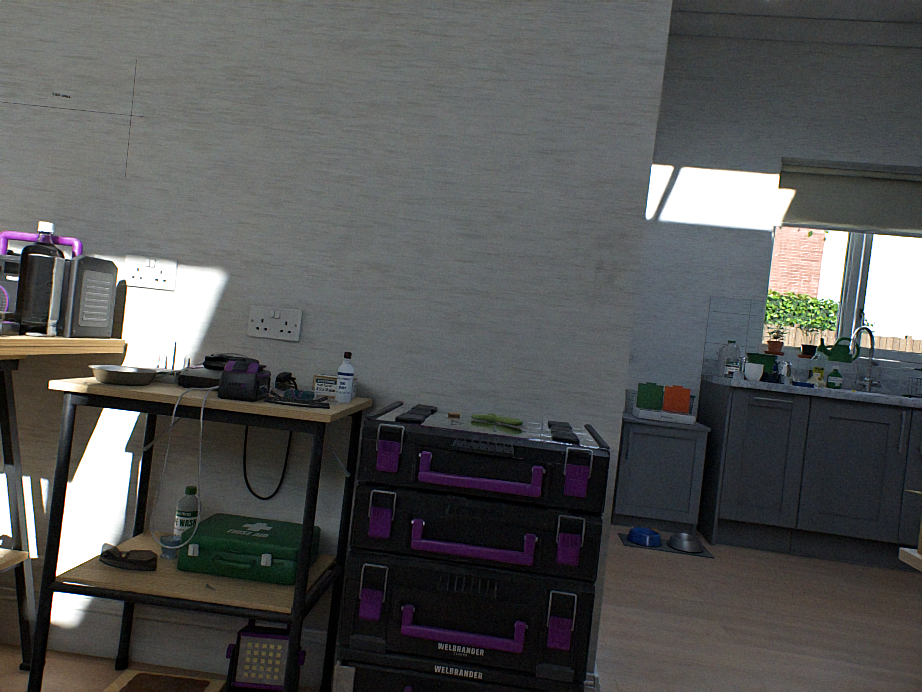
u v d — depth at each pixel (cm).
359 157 182.5
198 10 186.2
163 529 187.1
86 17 188.9
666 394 399.4
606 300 176.9
